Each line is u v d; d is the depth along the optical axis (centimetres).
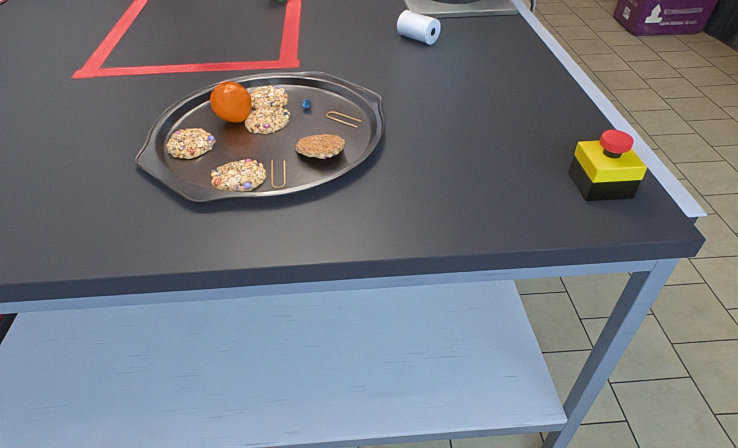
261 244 62.8
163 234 64.5
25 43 111.3
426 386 103.1
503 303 118.6
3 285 58.8
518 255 61.5
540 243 62.0
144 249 62.6
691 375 129.1
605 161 65.2
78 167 75.9
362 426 97.1
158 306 120.0
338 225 65.2
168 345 111.8
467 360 107.4
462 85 93.0
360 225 65.1
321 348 110.3
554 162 74.5
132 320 117.1
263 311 118.2
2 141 81.7
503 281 123.6
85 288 60.1
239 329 114.5
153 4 128.7
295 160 76.1
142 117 86.5
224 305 119.8
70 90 94.5
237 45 108.3
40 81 97.5
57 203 69.6
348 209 67.5
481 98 89.2
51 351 111.2
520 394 101.4
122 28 116.9
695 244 62.5
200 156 77.3
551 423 97.6
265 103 87.0
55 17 123.1
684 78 250.0
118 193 71.0
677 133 213.1
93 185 72.5
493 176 72.3
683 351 134.4
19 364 108.9
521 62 99.6
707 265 157.1
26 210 68.6
